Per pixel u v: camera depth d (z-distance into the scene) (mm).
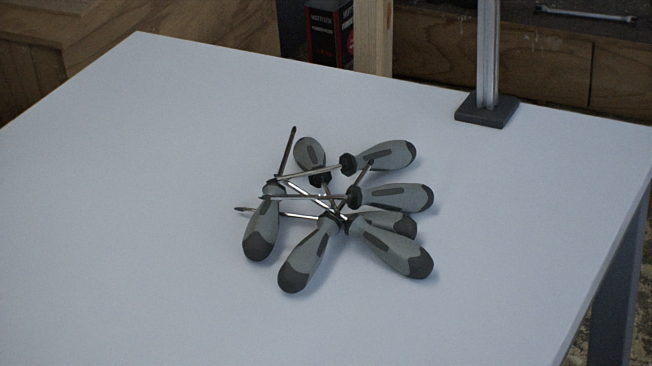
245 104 1389
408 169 1247
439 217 1169
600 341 1427
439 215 1172
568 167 1231
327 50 2858
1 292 1108
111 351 1027
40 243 1172
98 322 1062
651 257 2351
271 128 1337
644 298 2244
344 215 1122
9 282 1121
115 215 1206
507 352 995
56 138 1347
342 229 1145
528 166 1238
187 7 2342
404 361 993
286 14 3117
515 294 1060
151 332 1045
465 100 1341
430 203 1168
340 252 1129
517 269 1090
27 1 2119
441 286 1076
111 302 1085
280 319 1050
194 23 2379
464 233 1143
